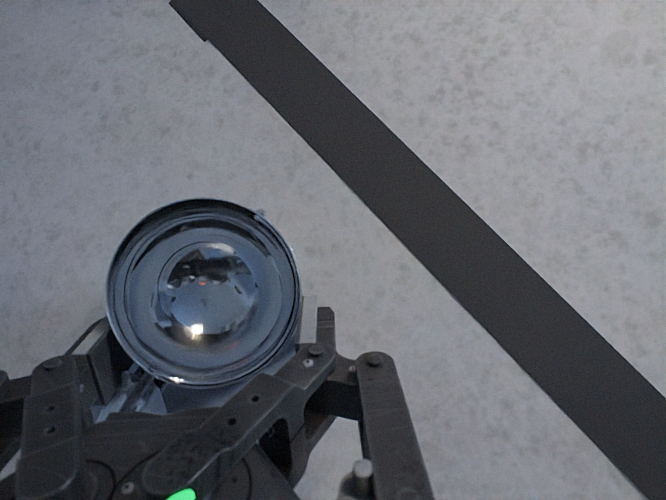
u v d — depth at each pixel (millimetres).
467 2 216
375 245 197
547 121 200
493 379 181
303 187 206
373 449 105
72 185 219
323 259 198
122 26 234
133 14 235
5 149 227
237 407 113
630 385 175
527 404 178
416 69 212
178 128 219
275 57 220
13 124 229
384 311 191
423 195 199
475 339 185
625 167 192
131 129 221
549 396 178
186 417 120
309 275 198
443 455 178
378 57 215
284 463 128
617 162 193
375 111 210
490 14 213
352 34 219
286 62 219
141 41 231
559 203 192
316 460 183
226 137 215
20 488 91
